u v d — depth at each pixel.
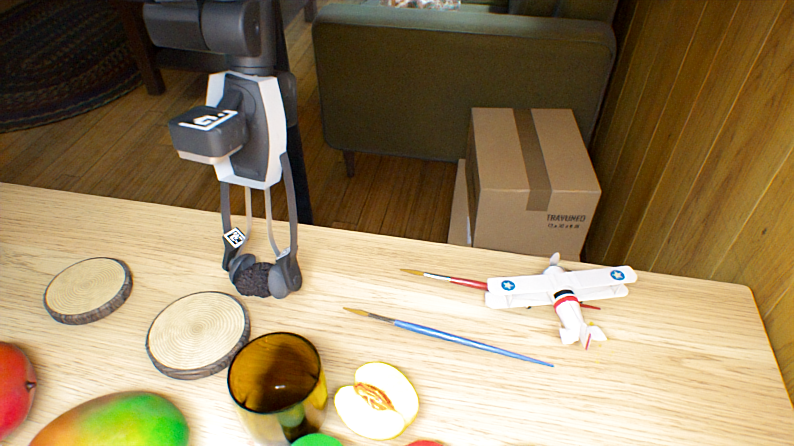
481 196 1.162
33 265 0.633
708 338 0.545
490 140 1.278
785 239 0.592
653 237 1.027
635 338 0.546
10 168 2.015
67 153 2.081
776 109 0.649
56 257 0.642
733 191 0.729
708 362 0.525
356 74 1.586
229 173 0.529
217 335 0.537
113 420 0.403
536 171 1.187
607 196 1.437
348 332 0.557
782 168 0.618
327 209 1.820
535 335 0.550
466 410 0.492
